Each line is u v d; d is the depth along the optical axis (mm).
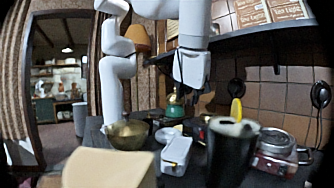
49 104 2760
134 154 119
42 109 2628
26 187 554
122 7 436
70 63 3302
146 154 120
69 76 3496
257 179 163
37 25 1587
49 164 1159
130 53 524
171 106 550
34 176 820
